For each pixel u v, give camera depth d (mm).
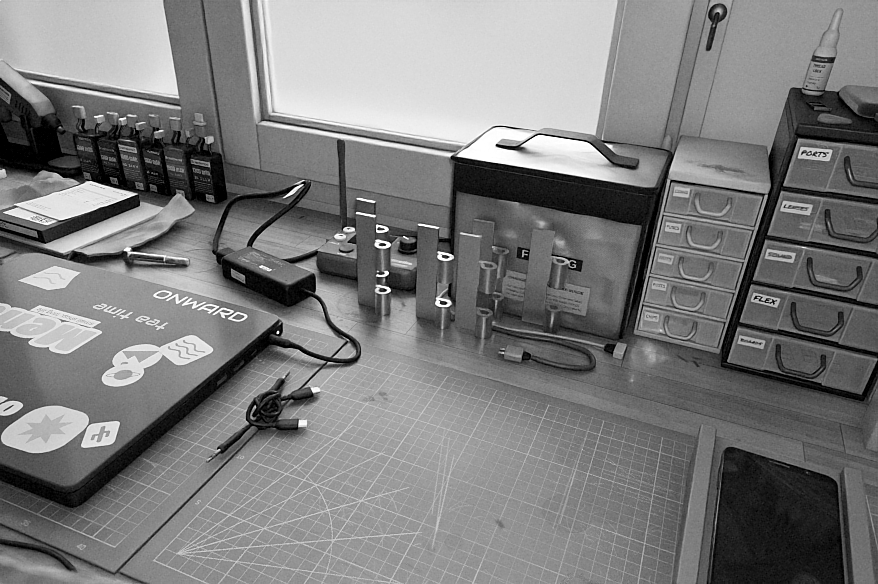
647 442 555
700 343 688
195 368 581
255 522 466
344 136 888
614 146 727
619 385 628
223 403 577
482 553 450
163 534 454
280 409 561
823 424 592
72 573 140
